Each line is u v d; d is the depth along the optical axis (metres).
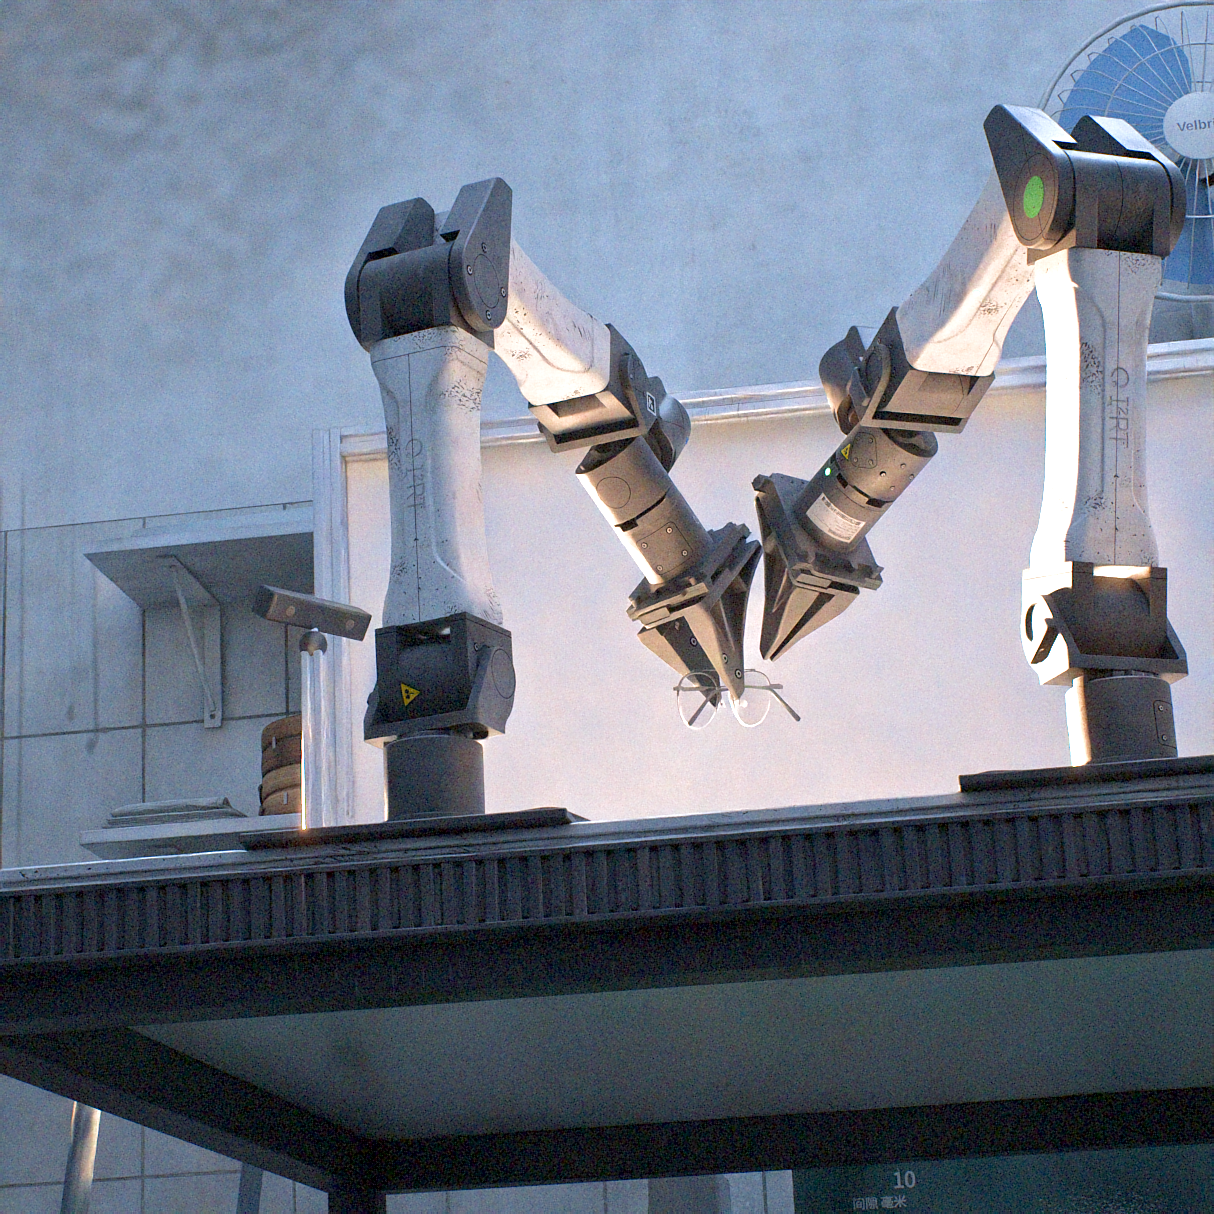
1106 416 1.710
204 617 3.813
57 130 4.087
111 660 3.830
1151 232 1.731
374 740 1.757
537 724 2.843
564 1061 2.240
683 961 1.604
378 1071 2.246
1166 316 3.682
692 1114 2.602
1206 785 1.588
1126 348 1.719
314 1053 2.140
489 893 1.593
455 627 1.756
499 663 1.767
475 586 1.782
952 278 1.888
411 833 1.649
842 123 3.886
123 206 4.033
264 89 4.051
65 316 3.996
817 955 1.592
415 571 1.781
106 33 4.122
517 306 1.934
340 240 3.960
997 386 2.839
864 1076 2.405
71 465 3.926
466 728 1.740
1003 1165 2.930
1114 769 1.582
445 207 3.948
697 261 3.861
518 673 2.863
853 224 3.839
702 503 2.884
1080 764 1.663
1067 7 3.882
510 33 4.012
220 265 3.979
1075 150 1.824
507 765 2.836
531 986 1.621
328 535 2.916
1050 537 1.721
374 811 2.844
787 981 1.925
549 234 3.910
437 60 4.019
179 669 3.809
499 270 1.860
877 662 2.805
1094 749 1.661
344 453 2.935
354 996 1.630
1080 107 3.493
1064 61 3.563
